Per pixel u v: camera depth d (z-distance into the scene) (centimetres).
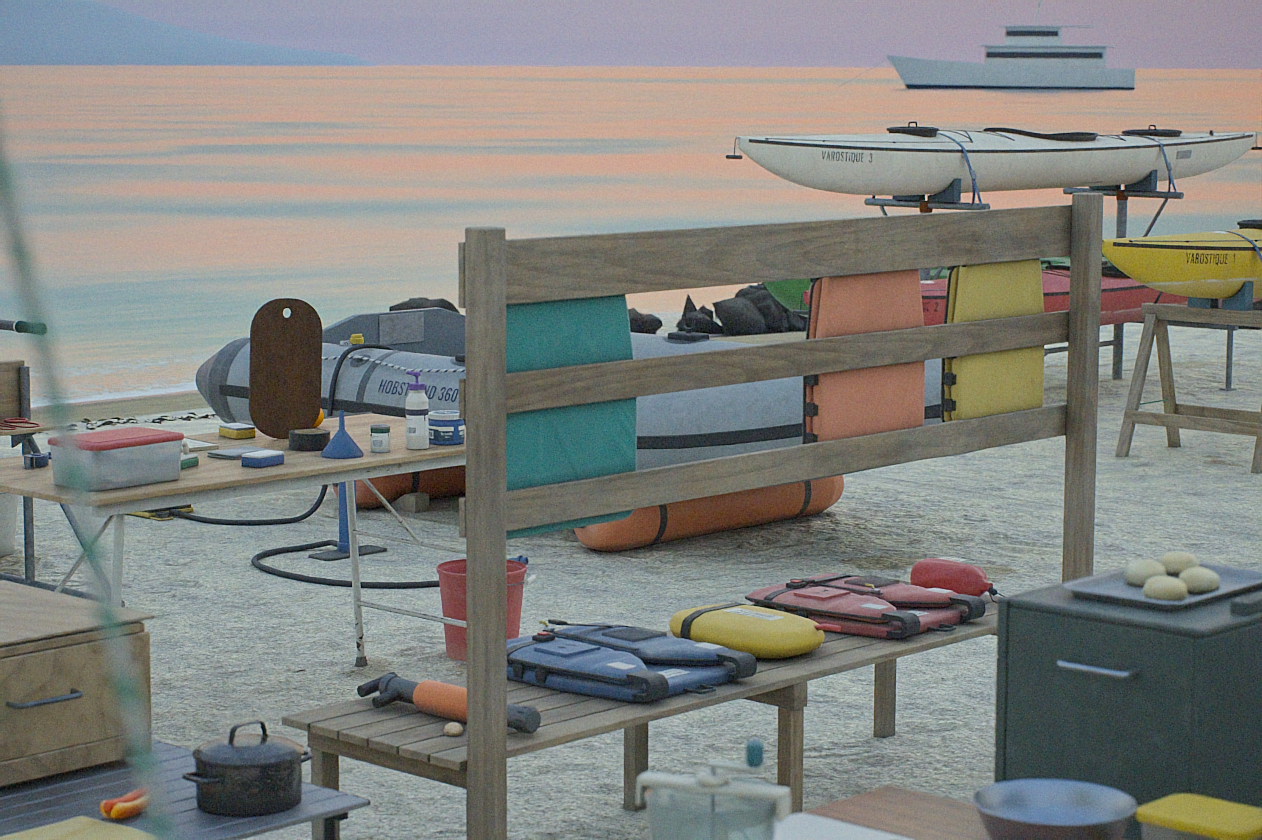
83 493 98.9
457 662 826.0
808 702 776.7
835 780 692.0
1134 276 1192.0
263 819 474.1
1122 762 401.7
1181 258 1204.2
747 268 593.3
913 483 1185.3
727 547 1026.0
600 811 662.4
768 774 697.6
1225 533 1061.3
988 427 666.3
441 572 826.1
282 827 472.6
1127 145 1519.0
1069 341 687.8
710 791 354.1
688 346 1132.6
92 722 501.8
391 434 776.6
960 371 659.1
